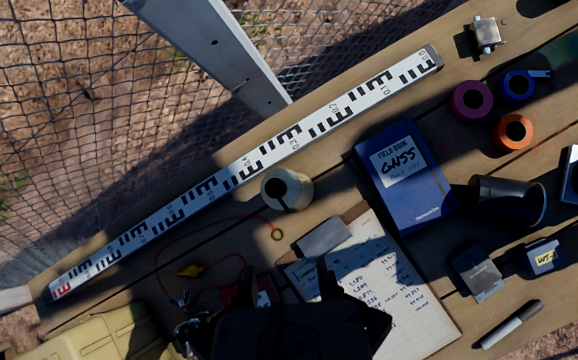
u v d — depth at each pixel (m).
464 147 0.534
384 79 0.547
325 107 0.568
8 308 1.539
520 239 0.503
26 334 1.726
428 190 0.519
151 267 0.658
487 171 0.523
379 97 0.547
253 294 0.250
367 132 0.574
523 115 0.512
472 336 0.511
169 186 0.658
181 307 0.592
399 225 0.526
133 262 0.669
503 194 0.446
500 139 0.496
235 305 0.227
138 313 0.612
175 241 0.648
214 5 0.491
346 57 1.379
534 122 0.508
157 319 0.649
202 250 0.633
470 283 0.503
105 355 0.489
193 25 0.505
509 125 0.517
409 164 0.528
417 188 0.523
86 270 0.670
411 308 0.533
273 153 0.584
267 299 0.581
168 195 0.657
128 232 0.647
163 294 0.648
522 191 0.442
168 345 0.640
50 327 0.720
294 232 0.593
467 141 0.533
